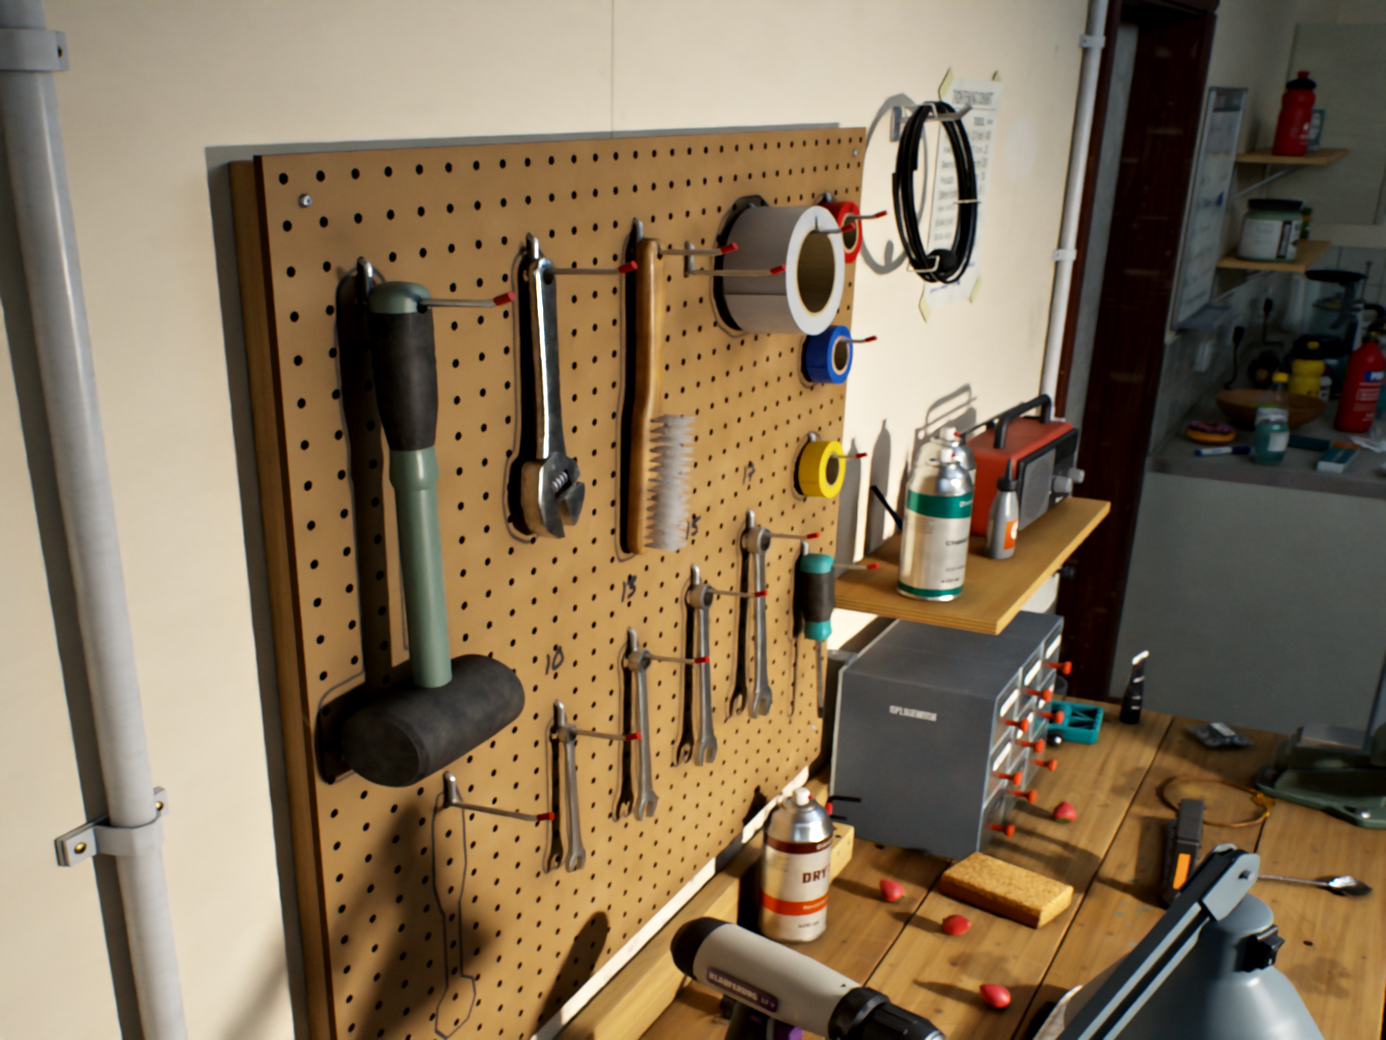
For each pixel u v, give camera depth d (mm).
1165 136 2904
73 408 606
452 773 920
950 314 1754
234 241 697
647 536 1050
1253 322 4669
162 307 666
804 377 1306
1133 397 3113
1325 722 3379
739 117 1144
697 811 1298
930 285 1656
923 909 1495
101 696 660
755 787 1417
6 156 579
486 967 1013
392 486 770
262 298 700
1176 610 3428
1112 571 3269
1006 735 1615
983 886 1494
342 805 823
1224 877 754
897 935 1451
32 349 608
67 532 631
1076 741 1883
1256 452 3273
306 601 758
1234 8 3120
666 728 1199
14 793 649
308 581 756
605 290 962
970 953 1421
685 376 1094
